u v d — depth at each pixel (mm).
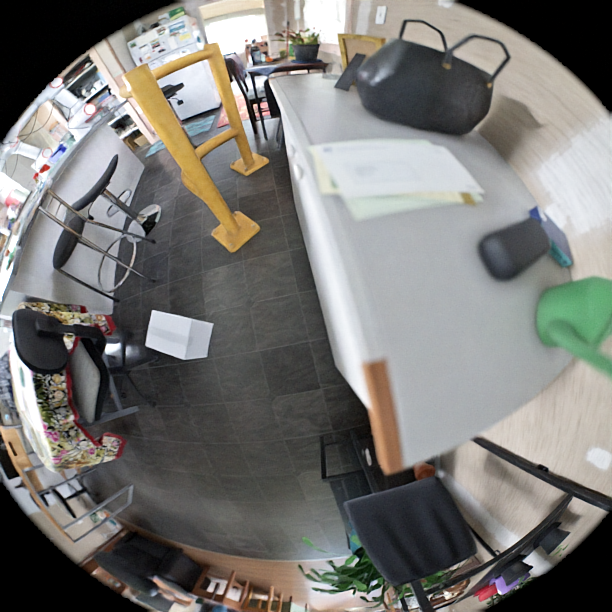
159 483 817
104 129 512
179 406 940
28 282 308
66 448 246
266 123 1333
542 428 243
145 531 621
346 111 229
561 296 131
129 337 968
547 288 176
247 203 1143
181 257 1085
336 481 547
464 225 187
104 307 945
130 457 843
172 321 813
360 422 937
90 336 530
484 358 163
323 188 189
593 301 79
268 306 1034
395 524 225
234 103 627
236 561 642
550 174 143
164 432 905
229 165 1217
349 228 183
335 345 667
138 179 1237
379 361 165
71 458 267
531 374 157
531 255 140
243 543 726
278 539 755
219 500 823
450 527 160
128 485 734
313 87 258
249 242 1094
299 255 1079
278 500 841
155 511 736
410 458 147
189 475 854
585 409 127
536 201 213
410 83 122
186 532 707
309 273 1062
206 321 1021
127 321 1019
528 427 295
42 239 370
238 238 1064
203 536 714
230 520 785
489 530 233
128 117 972
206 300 1040
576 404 158
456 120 176
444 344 166
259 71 552
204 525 752
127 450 854
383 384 161
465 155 215
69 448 262
